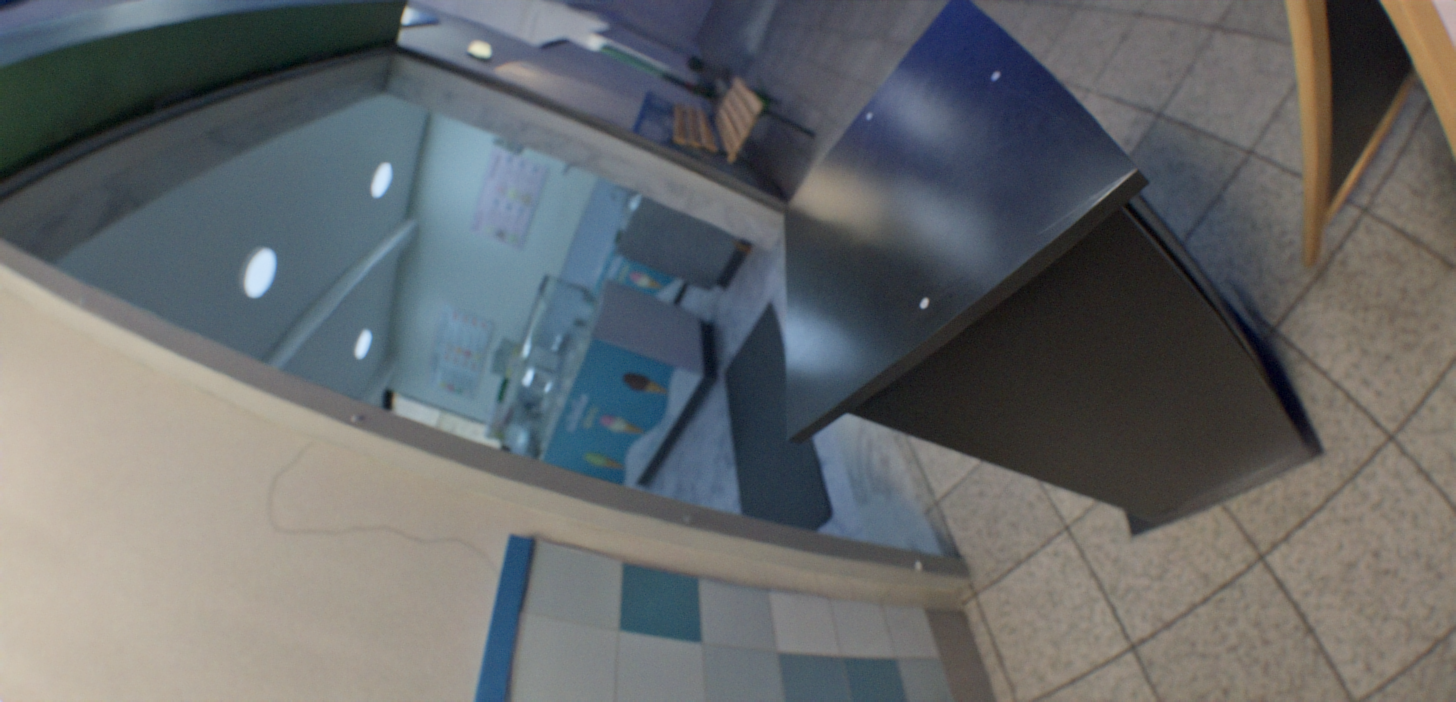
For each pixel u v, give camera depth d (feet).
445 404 21.314
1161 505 2.385
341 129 9.416
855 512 5.478
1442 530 0.988
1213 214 2.691
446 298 18.152
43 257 2.343
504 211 16.287
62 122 2.137
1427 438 1.179
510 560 2.430
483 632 2.100
